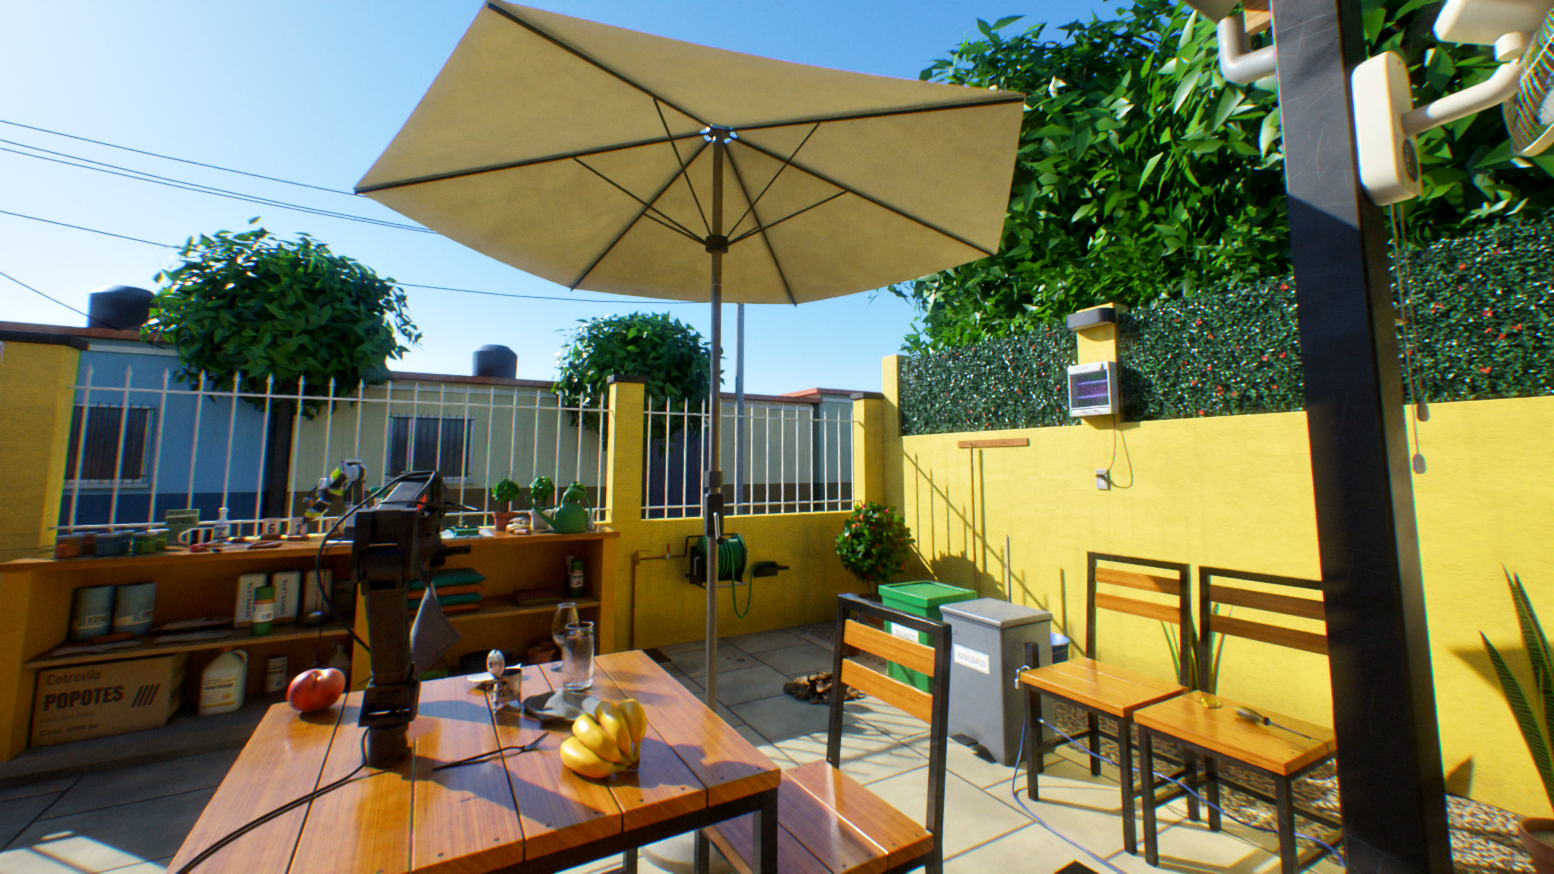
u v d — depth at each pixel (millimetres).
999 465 4285
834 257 2949
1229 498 3052
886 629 3261
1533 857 1722
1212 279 4015
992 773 2506
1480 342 2380
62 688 2566
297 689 1267
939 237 2644
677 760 1081
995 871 1901
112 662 2646
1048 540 3919
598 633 3564
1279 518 2870
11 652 2427
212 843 844
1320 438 1153
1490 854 1983
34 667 2459
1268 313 2978
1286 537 2843
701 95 1824
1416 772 1020
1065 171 5236
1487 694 2286
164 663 2723
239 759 1085
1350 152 1137
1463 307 2411
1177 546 3250
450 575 3291
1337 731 1109
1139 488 3439
